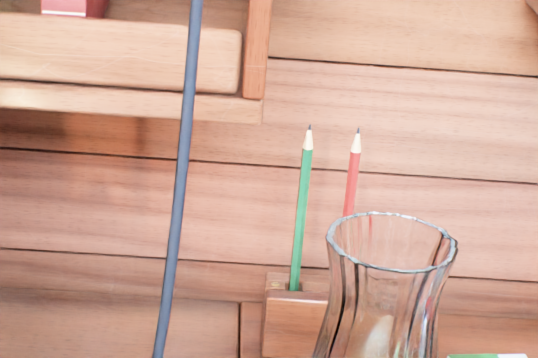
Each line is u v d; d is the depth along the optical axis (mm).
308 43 790
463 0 778
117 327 821
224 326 835
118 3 722
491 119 816
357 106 810
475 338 848
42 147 821
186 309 854
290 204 843
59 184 833
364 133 819
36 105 560
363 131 818
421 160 829
